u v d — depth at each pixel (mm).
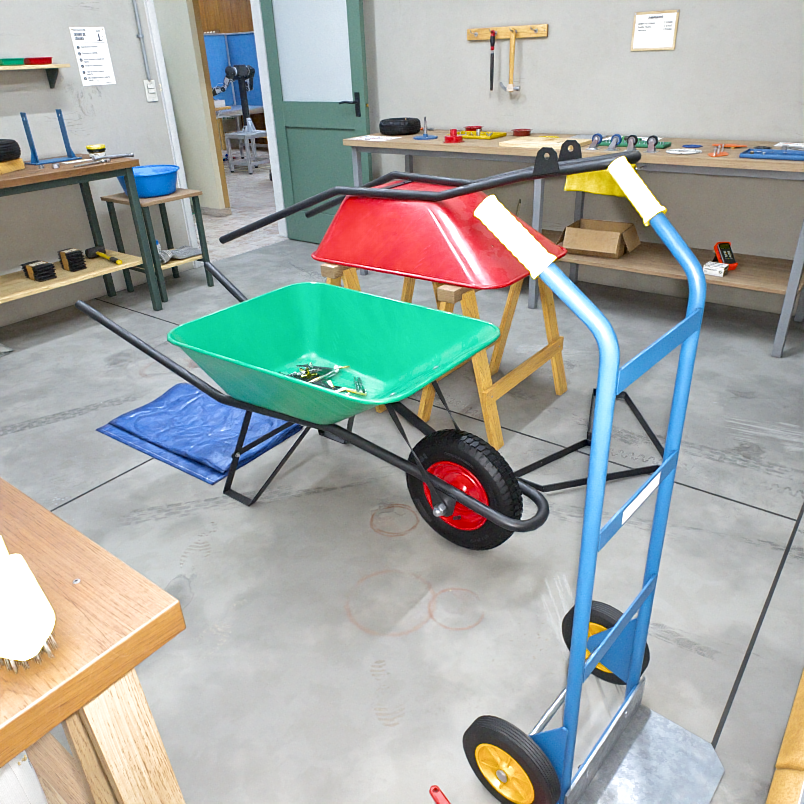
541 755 1195
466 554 1942
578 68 3660
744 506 2091
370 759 1390
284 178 5131
